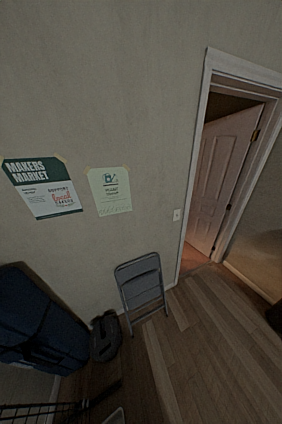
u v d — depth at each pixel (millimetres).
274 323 1008
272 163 944
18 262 550
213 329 1034
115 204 613
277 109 804
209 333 1013
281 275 1049
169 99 490
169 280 1314
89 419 689
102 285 879
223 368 841
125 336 1031
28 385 632
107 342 854
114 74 391
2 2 267
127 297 922
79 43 335
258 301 1207
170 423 678
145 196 666
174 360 890
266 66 597
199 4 396
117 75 395
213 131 1193
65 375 830
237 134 1024
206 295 1293
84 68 360
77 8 308
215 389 767
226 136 1108
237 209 1218
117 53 373
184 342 973
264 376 800
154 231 834
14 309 446
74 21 315
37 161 414
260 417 676
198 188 1563
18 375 596
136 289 935
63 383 828
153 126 514
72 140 426
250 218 1189
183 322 1093
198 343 963
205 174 1411
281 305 950
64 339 687
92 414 718
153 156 576
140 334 1036
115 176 547
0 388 515
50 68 334
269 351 899
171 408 719
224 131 1106
